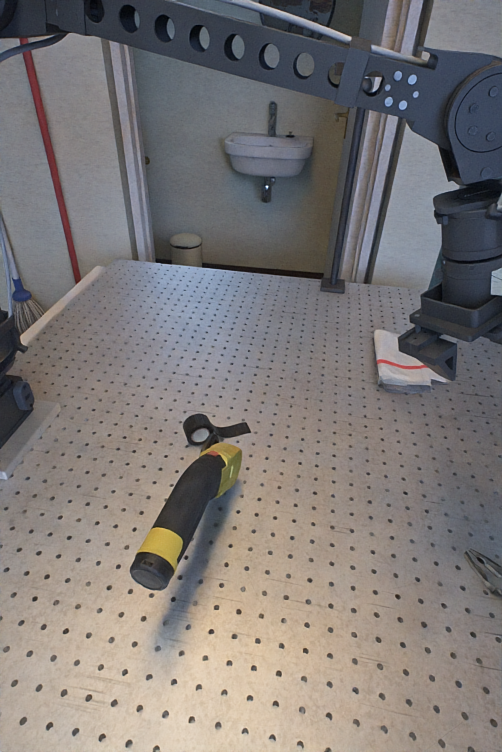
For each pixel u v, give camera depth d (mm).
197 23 339
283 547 565
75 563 542
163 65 2406
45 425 712
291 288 1137
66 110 1446
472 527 598
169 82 2447
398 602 516
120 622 490
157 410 760
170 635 481
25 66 1332
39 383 808
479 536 587
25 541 563
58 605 503
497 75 316
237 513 611
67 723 422
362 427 741
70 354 881
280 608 506
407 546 572
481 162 347
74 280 1813
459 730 427
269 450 694
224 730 420
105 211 1623
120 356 881
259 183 2685
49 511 598
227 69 353
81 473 649
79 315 1000
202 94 2457
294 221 2789
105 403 770
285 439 714
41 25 358
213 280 1161
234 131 2540
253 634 484
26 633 480
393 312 1054
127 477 645
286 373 853
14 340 624
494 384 844
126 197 1608
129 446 693
